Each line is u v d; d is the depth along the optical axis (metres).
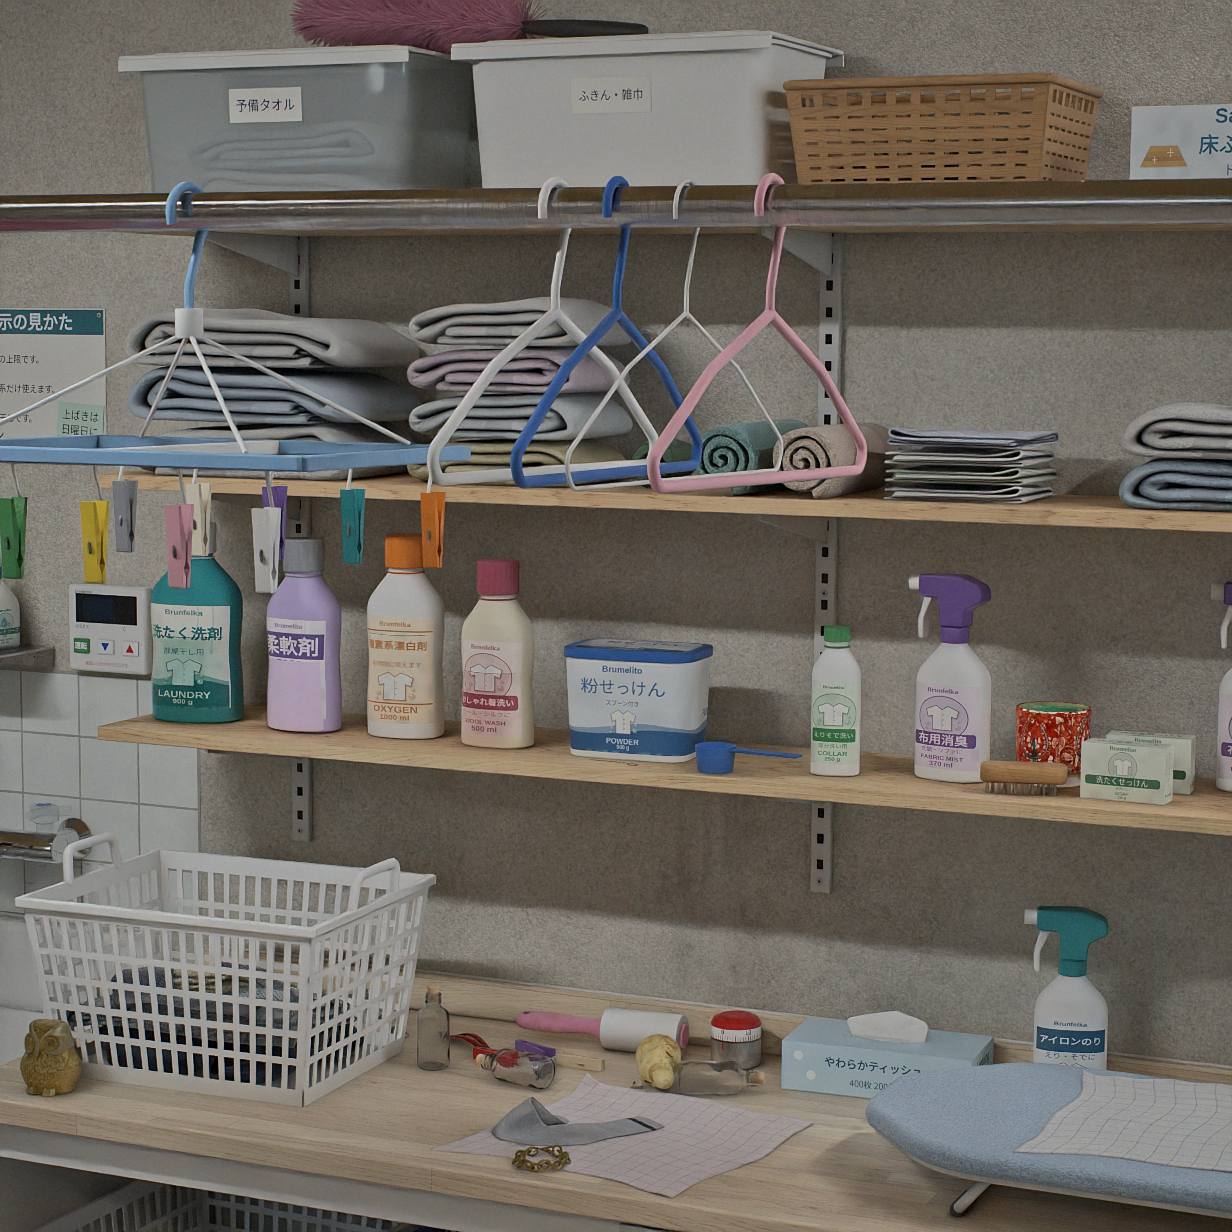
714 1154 2.892
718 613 3.276
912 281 3.134
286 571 3.522
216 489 3.249
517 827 3.420
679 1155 2.888
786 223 1.878
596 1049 3.309
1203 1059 3.085
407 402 3.331
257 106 3.195
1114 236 3.032
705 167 2.974
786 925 3.281
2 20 3.618
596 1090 3.126
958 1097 2.826
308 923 3.562
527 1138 2.937
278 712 3.316
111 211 2.096
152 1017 3.110
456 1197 2.874
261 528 1.921
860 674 3.021
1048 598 3.105
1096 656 3.089
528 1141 2.926
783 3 3.164
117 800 3.667
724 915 3.314
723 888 3.311
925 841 3.197
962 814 3.174
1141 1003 3.108
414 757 3.173
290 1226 3.503
